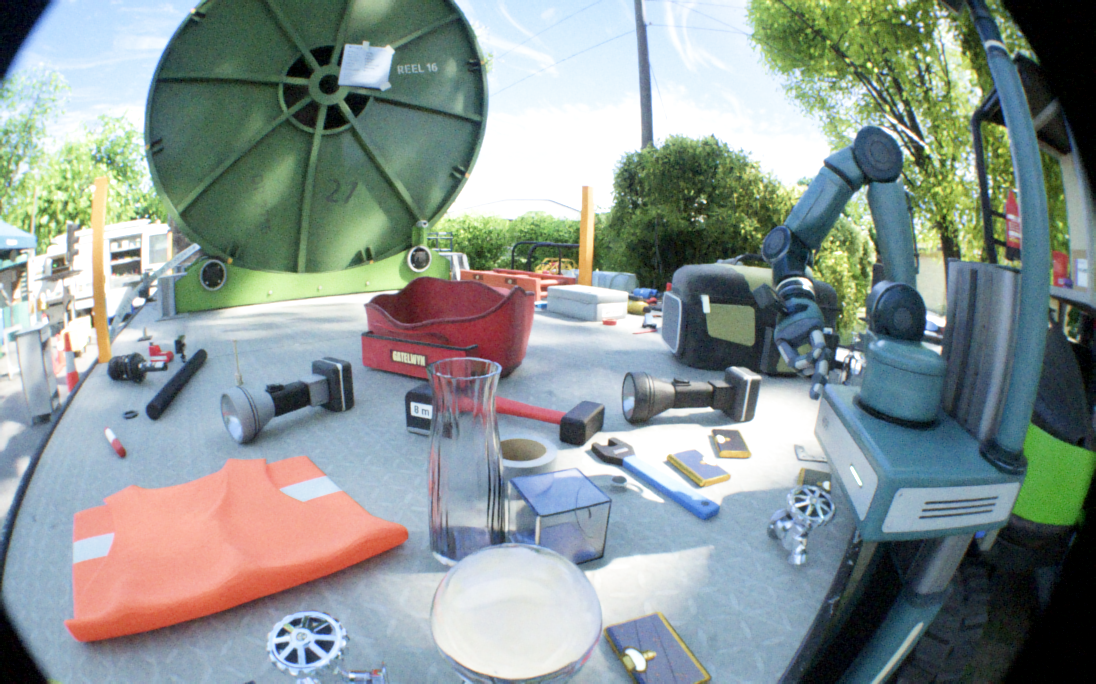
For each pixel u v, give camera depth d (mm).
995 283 278
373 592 371
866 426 375
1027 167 155
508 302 978
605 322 1766
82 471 412
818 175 524
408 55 2461
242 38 1703
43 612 124
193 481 480
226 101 1790
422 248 2770
